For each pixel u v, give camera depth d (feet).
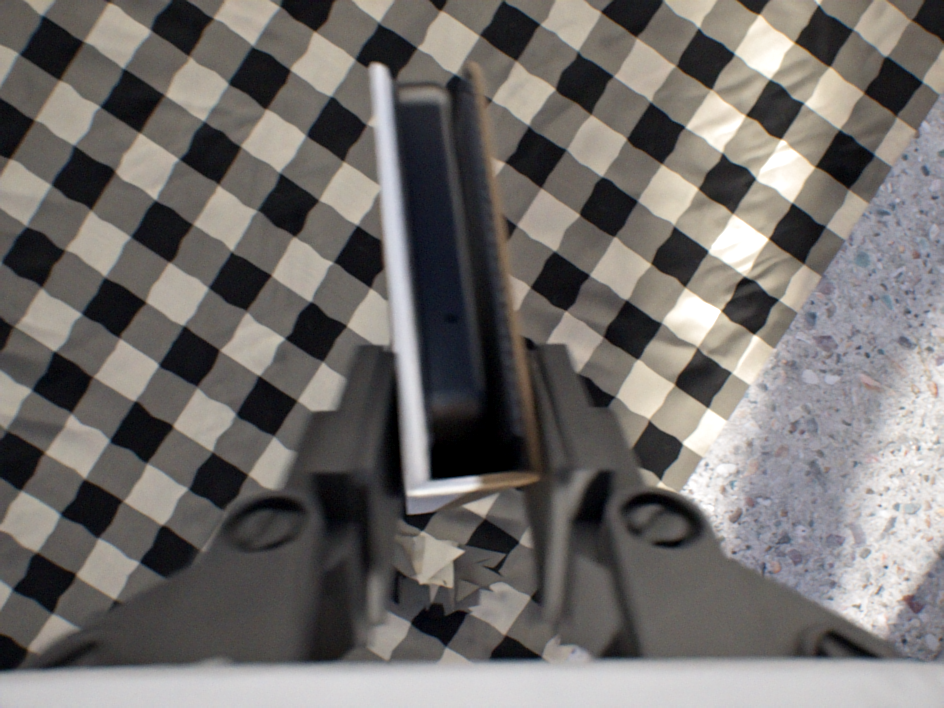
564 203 1.311
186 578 0.222
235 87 1.270
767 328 1.344
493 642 1.348
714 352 1.341
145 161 1.268
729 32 1.311
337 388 1.307
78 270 1.272
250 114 1.274
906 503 1.380
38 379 1.278
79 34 1.251
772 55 1.317
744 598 0.191
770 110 1.322
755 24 1.313
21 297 1.269
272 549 0.218
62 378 1.281
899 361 1.364
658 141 1.315
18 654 1.302
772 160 1.328
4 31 1.244
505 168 1.302
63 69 1.253
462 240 0.319
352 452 0.250
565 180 1.309
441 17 1.282
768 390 1.353
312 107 1.279
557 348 0.340
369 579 0.270
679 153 1.318
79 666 0.182
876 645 0.188
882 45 1.327
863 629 0.201
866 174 1.338
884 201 1.346
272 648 0.175
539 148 1.304
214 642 0.177
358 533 0.254
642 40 1.303
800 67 1.321
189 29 1.260
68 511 1.293
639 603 0.189
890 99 1.333
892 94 1.333
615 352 1.331
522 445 0.295
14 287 1.268
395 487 0.337
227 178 1.277
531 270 1.315
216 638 0.178
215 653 0.174
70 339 1.278
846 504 1.373
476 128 0.347
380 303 1.303
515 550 1.341
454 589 1.326
